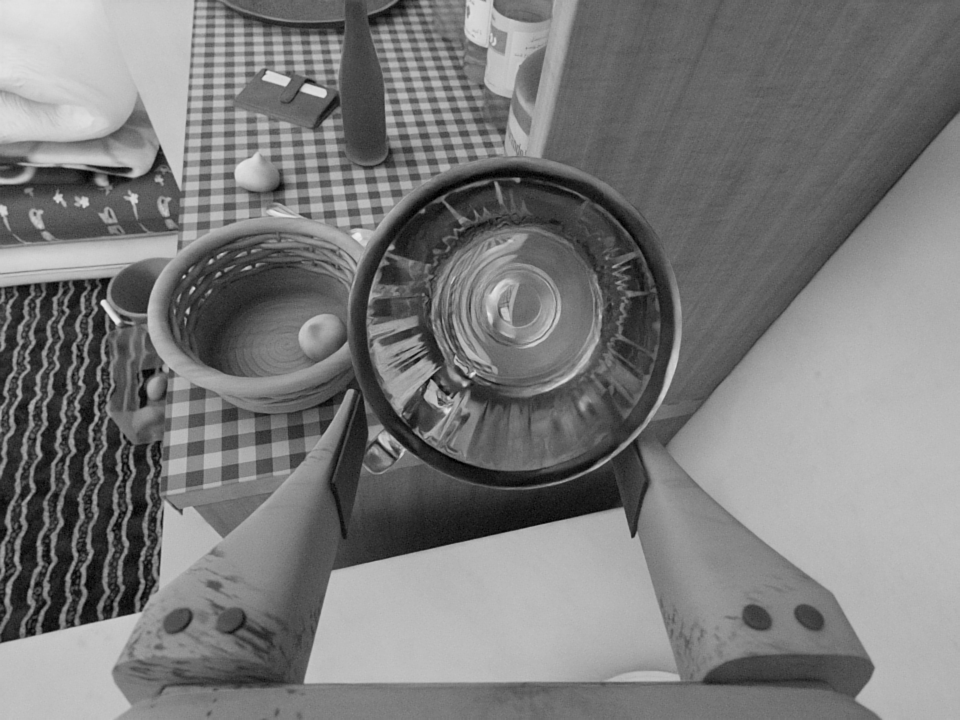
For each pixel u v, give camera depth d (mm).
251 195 597
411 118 703
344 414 143
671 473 125
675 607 107
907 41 234
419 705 79
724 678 94
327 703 79
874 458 354
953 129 282
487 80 670
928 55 243
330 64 754
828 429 386
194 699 82
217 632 93
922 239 305
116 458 1352
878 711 379
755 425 457
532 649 451
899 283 321
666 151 252
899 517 343
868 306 343
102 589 1191
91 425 1392
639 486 127
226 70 722
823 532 403
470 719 78
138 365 1499
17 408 1397
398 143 673
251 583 100
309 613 107
